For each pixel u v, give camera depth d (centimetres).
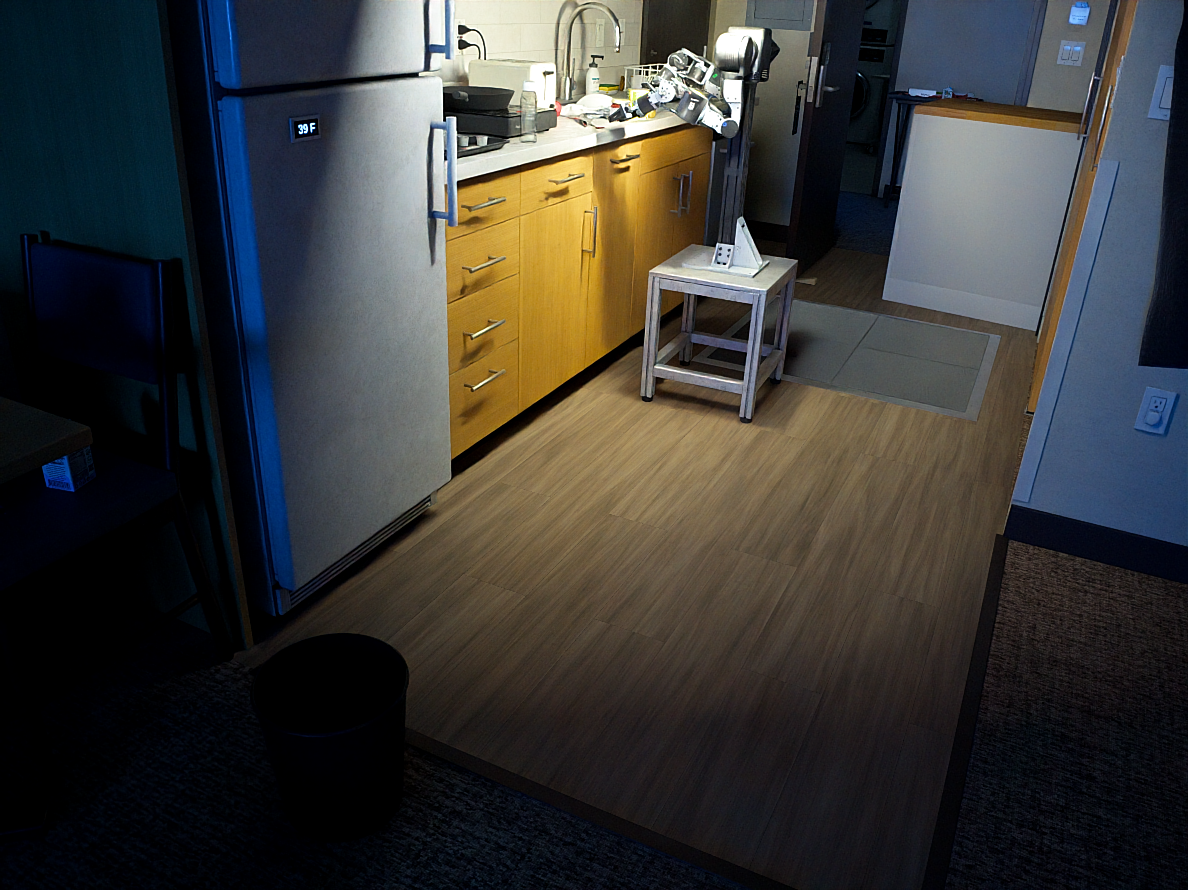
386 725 148.1
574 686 193.9
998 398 348.8
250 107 157.8
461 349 252.9
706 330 403.8
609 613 217.4
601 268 321.9
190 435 180.0
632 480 277.0
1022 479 248.1
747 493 272.9
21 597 147.6
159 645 198.9
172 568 200.5
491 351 267.6
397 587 222.8
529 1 348.9
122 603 211.5
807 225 476.8
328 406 195.7
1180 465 228.7
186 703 183.3
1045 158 398.2
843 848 158.6
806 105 434.6
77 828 154.1
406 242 206.6
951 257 434.8
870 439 310.4
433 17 196.1
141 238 165.1
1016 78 635.9
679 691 193.9
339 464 203.6
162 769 167.3
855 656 206.6
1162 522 235.8
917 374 365.9
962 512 268.0
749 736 182.7
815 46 422.7
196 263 163.2
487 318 261.4
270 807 161.1
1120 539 241.2
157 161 156.1
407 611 214.5
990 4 625.5
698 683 196.4
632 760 175.7
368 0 177.2
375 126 188.1
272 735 144.5
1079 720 189.7
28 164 172.0
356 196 188.0
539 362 296.3
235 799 162.2
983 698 195.2
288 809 154.8
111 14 148.3
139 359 166.3
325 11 167.9
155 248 164.4
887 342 399.1
